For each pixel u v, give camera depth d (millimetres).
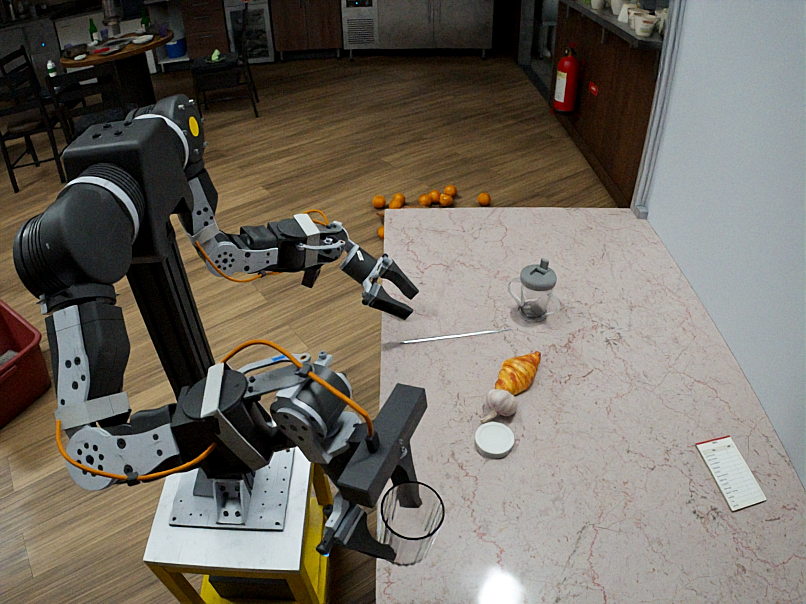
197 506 1038
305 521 1042
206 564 950
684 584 671
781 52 778
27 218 3013
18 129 3089
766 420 887
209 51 5245
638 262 1277
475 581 702
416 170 3266
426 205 2881
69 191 519
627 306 1149
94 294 494
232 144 3685
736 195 988
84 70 2593
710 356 1022
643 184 1401
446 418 928
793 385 818
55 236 466
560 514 777
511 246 1333
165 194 642
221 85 3894
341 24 5163
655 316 1121
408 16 4979
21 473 1608
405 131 3763
